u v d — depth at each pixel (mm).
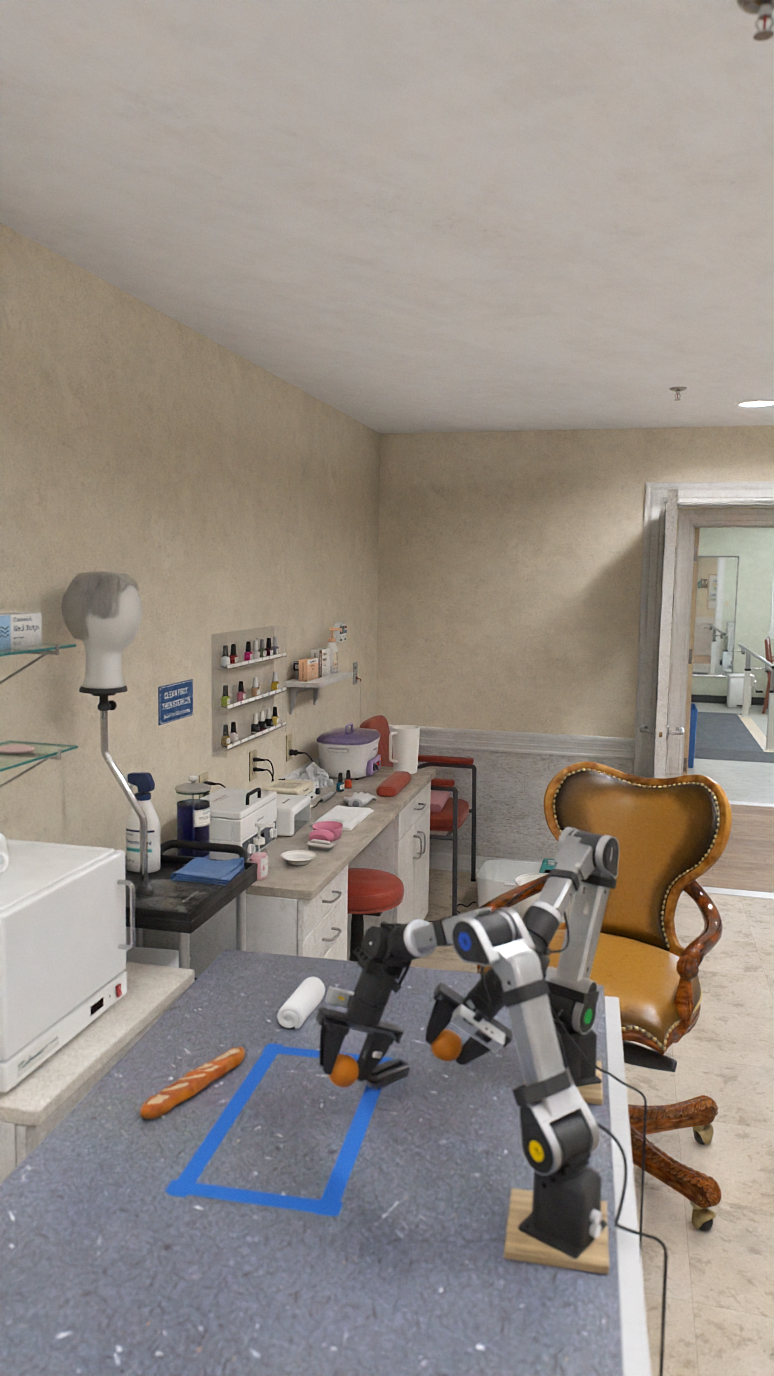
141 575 2889
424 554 5451
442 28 1392
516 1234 1346
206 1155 1534
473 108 1626
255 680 3708
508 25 1382
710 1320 2264
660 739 4263
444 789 4782
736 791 7768
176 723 3152
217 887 2524
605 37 1410
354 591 5082
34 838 2424
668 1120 2886
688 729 7474
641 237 2231
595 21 1370
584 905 1777
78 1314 1211
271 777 4012
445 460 5371
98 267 2520
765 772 8542
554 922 1652
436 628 5477
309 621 4398
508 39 1418
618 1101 1716
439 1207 1419
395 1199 1435
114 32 1419
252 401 3654
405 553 5477
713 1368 2130
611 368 3643
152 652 2975
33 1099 1723
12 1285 1258
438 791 5252
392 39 1422
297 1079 1764
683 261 2397
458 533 5393
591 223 2146
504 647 5395
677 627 7275
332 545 4683
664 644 4219
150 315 2881
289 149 1795
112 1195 1436
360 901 3574
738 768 8698
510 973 1376
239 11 1359
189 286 2672
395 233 2226
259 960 2294
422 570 5463
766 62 1475
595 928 1765
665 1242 2519
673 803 2874
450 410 4637
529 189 1962
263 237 2268
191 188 1986
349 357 3521
